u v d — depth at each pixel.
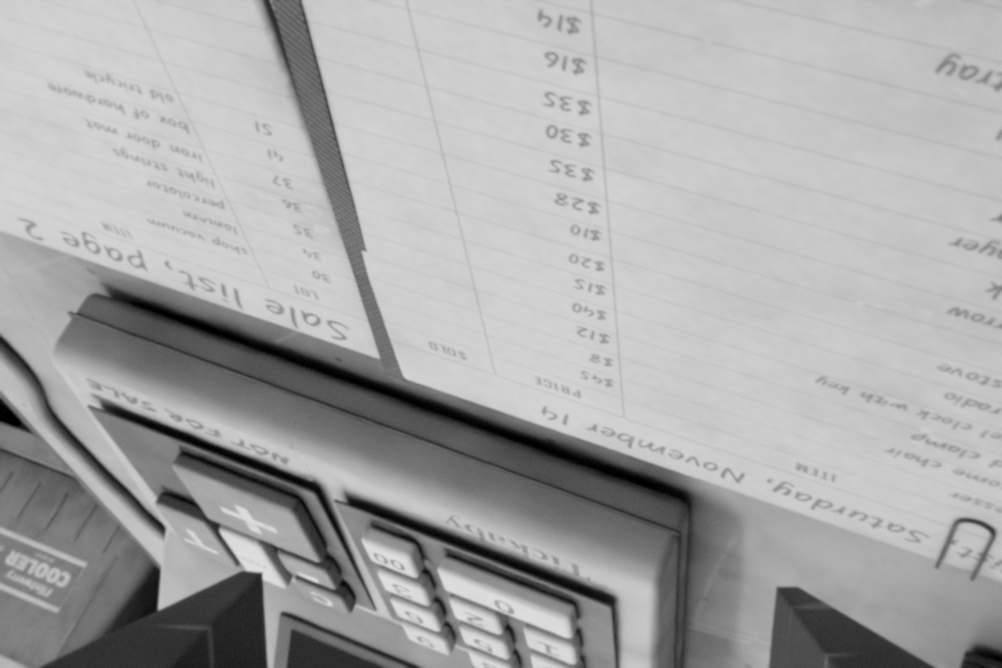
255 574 0.097
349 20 0.236
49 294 0.462
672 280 0.262
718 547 0.403
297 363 0.420
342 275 0.327
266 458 0.408
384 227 0.292
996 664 0.378
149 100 0.295
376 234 0.296
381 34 0.235
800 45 0.196
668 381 0.297
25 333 0.508
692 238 0.247
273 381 0.406
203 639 0.086
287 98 0.271
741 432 0.302
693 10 0.199
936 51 0.186
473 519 0.381
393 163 0.269
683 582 0.416
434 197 0.273
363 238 0.300
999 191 0.204
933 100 0.194
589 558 0.370
